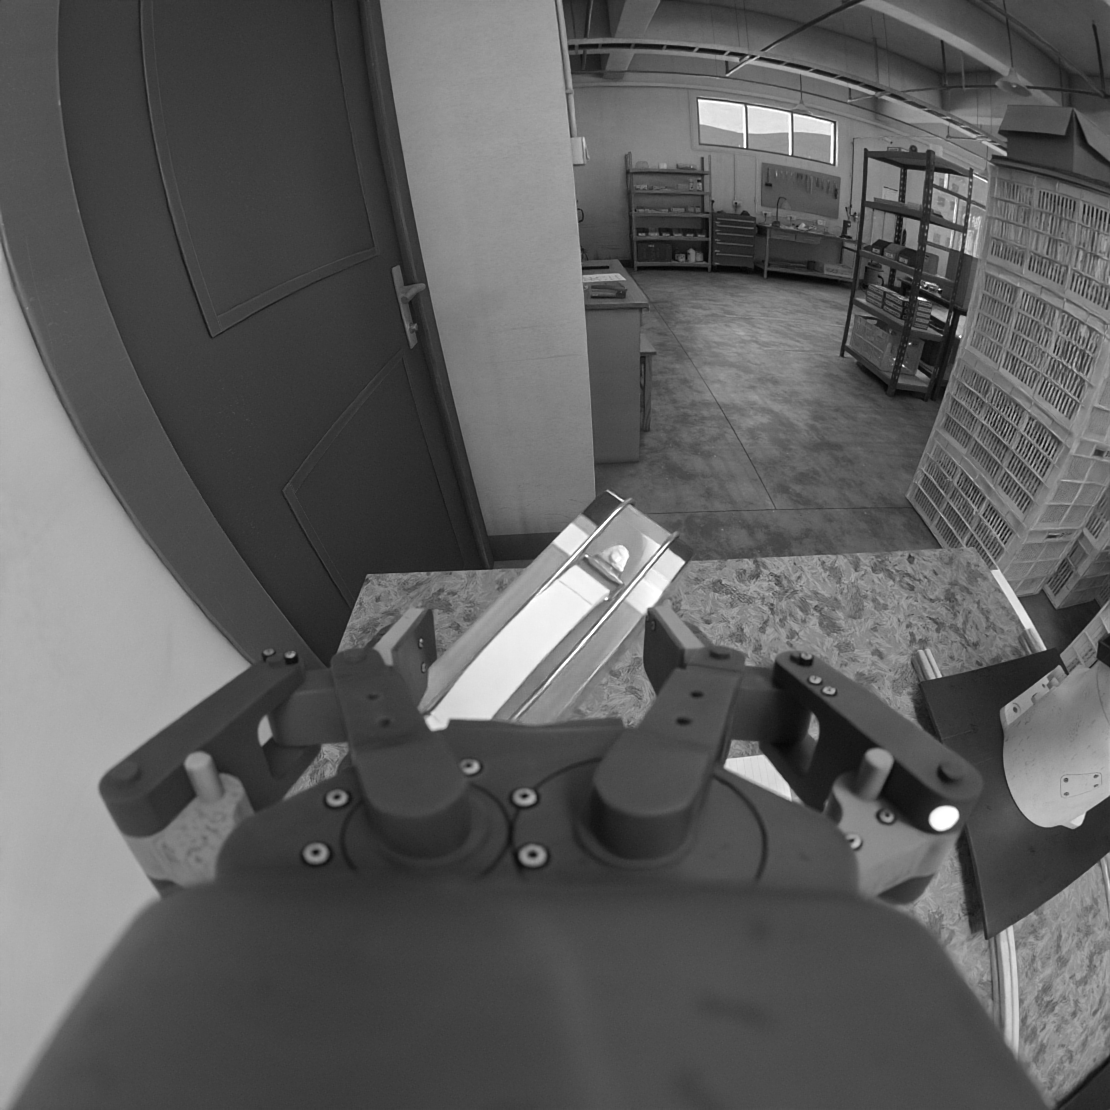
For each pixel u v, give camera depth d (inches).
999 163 21.98
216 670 14.51
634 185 204.34
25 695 5.88
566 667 5.19
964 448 50.08
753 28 88.11
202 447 14.53
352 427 27.63
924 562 20.38
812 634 18.38
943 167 55.31
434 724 4.63
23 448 6.10
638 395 71.44
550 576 5.67
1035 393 33.05
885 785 2.08
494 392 47.05
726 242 211.04
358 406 28.11
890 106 120.71
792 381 104.60
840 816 2.07
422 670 4.87
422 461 40.80
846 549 60.55
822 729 2.85
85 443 8.27
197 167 10.09
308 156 17.45
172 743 2.08
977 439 46.69
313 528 23.24
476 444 51.90
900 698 15.28
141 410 10.39
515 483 55.89
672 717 2.49
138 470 10.55
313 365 22.49
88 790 7.30
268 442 19.03
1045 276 24.84
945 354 86.87
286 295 18.82
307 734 3.45
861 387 102.28
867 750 2.31
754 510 68.67
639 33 91.80
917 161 60.44
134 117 5.64
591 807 2.01
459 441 49.90
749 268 222.70
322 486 24.19
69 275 6.02
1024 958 5.42
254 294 16.40
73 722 7.44
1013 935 6.13
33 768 5.52
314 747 3.58
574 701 5.31
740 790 2.09
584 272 82.15
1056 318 25.52
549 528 61.11
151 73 4.87
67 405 7.30
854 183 177.76
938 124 123.75
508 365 44.74
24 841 4.28
